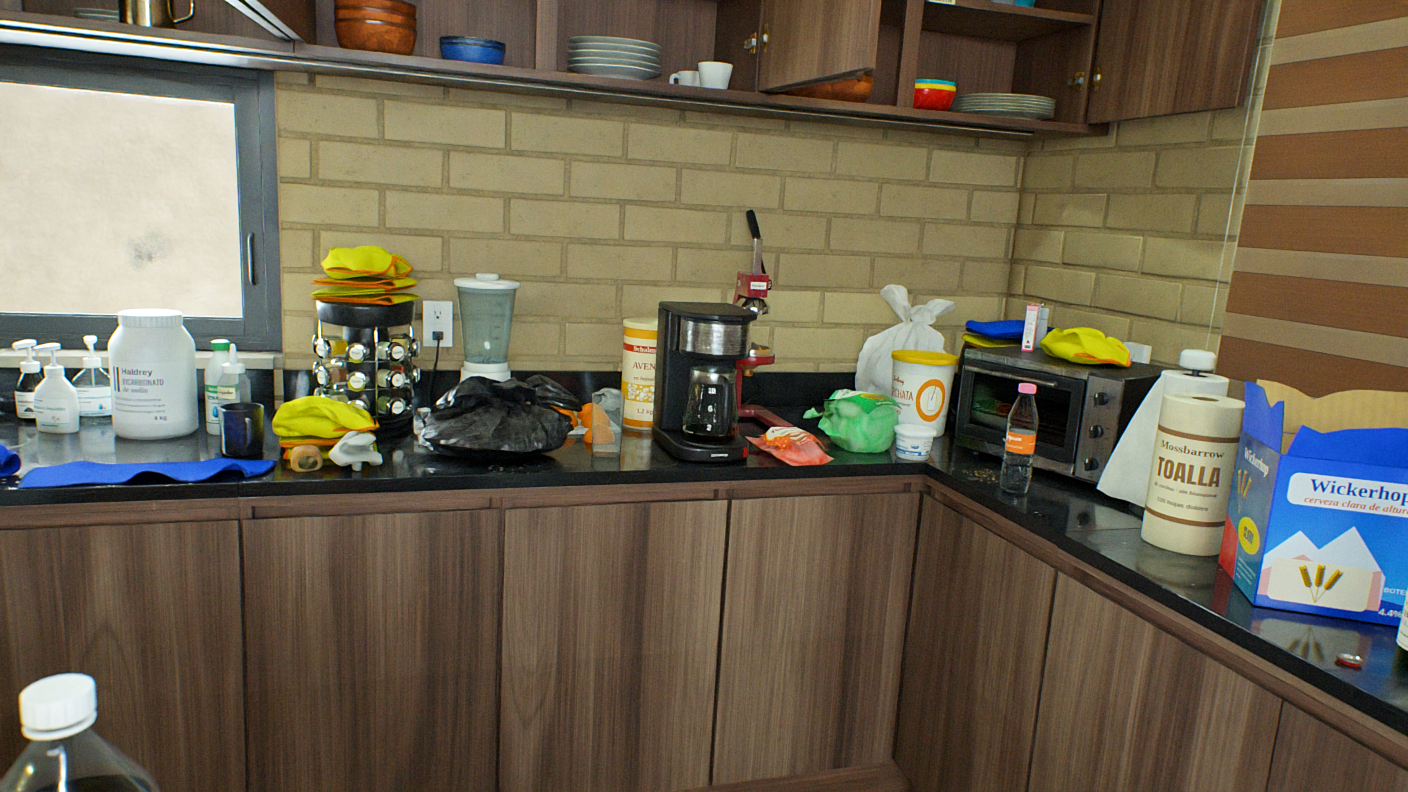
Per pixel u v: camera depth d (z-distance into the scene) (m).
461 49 2.142
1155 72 2.228
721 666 2.168
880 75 2.643
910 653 2.293
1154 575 1.584
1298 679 1.322
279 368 2.339
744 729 2.222
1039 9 2.404
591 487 1.983
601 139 2.461
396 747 1.971
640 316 2.591
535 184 2.434
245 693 1.876
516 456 2.005
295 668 1.874
